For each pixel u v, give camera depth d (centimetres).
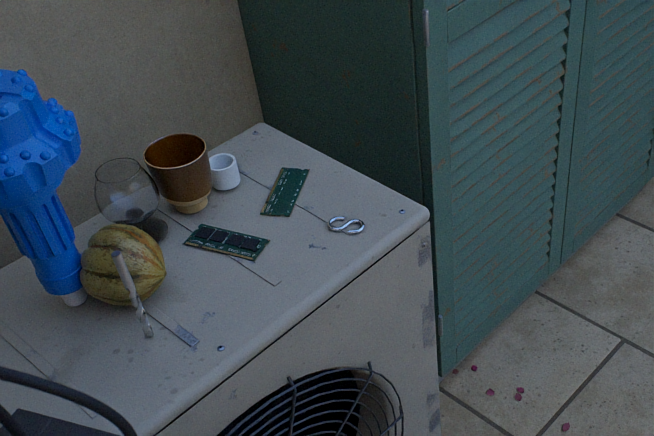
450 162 152.3
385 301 112.8
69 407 89.0
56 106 87.6
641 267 223.0
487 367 199.9
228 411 96.5
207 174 108.6
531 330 208.0
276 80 166.7
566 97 177.0
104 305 100.1
